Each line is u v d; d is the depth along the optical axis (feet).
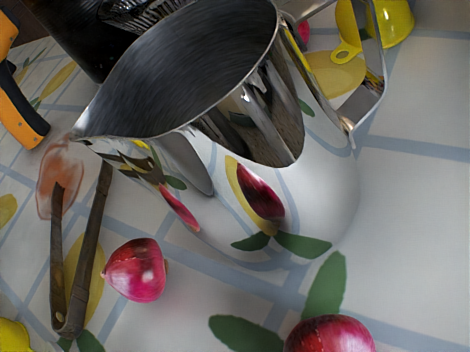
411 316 0.529
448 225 0.578
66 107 1.466
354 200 0.625
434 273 0.548
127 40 1.250
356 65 0.869
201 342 0.660
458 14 0.814
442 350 0.477
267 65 0.408
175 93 0.669
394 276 0.577
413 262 0.574
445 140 0.662
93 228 0.924
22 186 1.291
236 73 0.682
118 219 0.940
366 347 0.459
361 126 0.767
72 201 1.076
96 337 0.766
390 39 0.841
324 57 0.933
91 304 0.825
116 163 0.524
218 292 0.704
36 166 1.317
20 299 0.954
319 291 0.620
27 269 1.010
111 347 0.735
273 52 0.412
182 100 0.684
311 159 0.502
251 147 0.439
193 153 0.423
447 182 0.618
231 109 0.401
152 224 0.877
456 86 0.711
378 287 0.579
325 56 0.933
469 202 0.580
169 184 0.480
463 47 0.754
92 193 1.052
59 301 0.841
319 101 0.508
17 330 0.843
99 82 1.359
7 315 0.945
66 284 0.899
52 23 1.135
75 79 1.589
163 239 0.837
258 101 0.414
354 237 0.646
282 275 0.667
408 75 0.783
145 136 0.629
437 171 0.638
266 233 0.542
